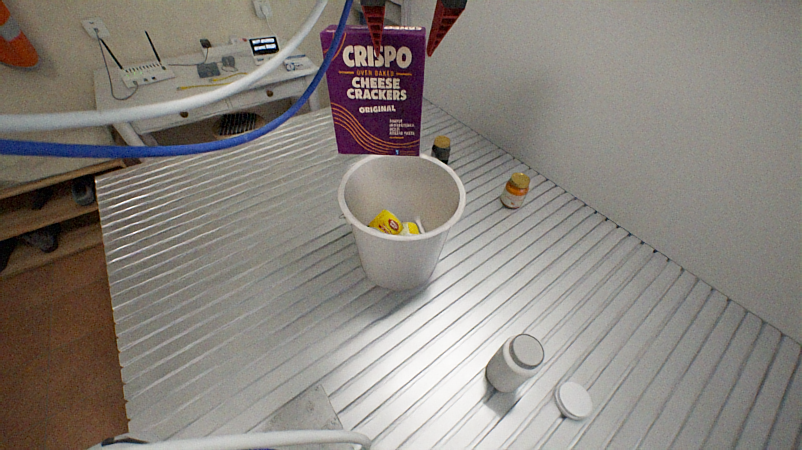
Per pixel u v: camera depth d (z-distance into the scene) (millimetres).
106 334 1387
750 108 641
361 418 599
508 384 590
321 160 1128
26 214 1508
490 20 1030
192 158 1104
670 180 810
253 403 611
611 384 661
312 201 986
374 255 669
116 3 1402
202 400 608
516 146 1165
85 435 1142
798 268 685
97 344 1357
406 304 763
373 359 673
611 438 603
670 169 800
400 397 626
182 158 1101
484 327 733
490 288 804
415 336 711
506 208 1004
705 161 736
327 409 592
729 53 632
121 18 1440
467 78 1216
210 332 696
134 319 708
